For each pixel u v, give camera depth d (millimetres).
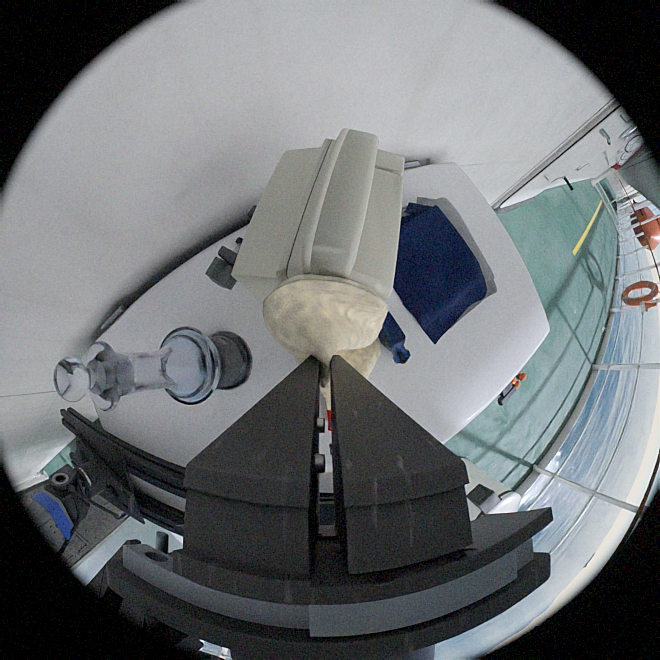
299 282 94
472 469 732
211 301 281
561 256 1161
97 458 173
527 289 339
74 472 102
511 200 975
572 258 1196
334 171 83
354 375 86
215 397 267
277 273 113
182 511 227
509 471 903
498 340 317
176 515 213
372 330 157
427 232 292
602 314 1220
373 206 117
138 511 176
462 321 313
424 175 342
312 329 104
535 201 1203
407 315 304
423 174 342
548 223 1190
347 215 83
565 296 1108
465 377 303
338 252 87
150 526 420
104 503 329
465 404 298
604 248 1475
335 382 78
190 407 260
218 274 170
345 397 65
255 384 275
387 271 113
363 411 56
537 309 338
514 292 333
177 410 257
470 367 306
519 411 950
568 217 1299
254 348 280
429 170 346
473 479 659
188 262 285
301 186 131
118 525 272
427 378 297
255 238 130
